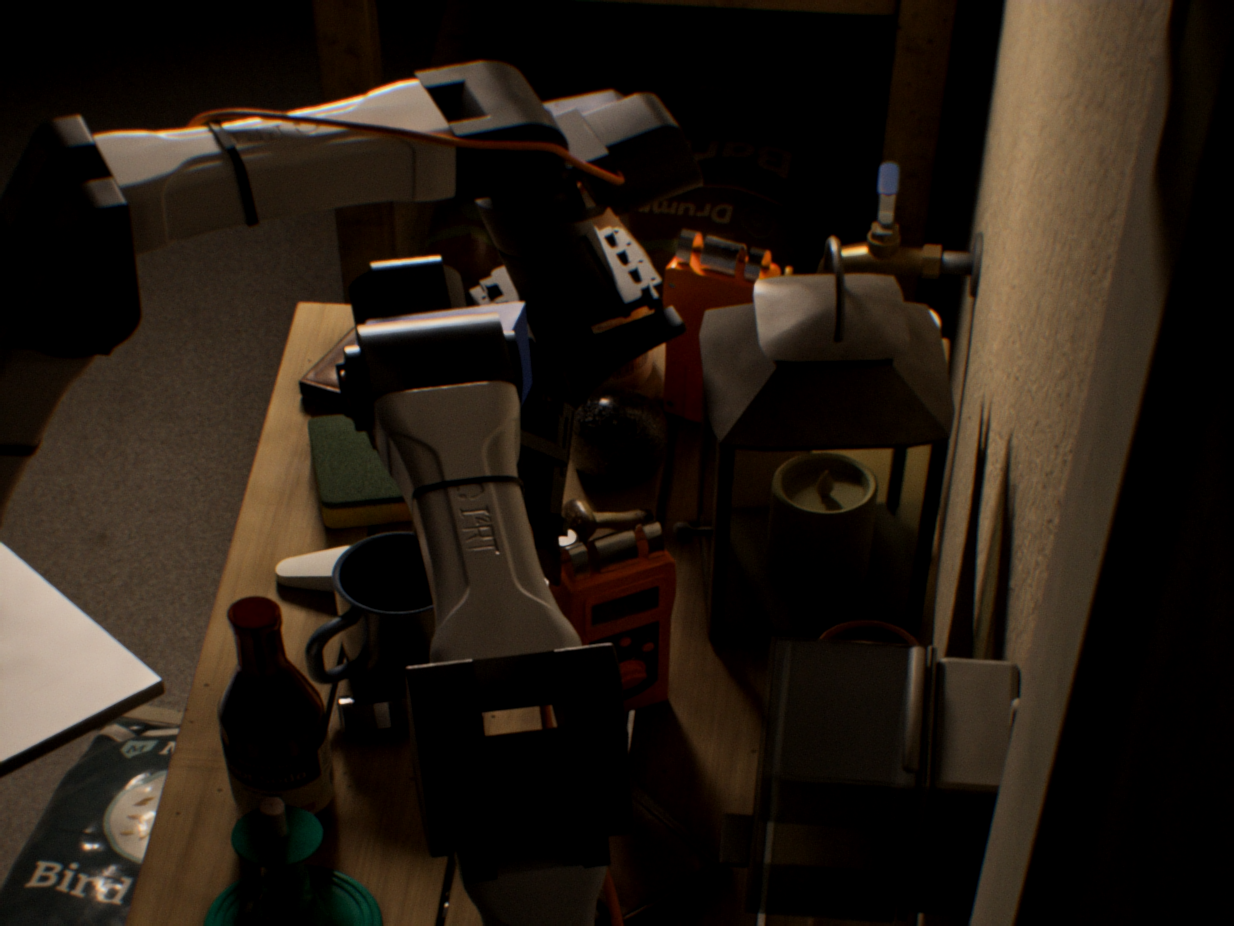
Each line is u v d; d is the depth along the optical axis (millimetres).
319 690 1905
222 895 1783
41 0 3588
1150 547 882
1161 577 894
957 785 1489
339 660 1926
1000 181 2189
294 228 3296
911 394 1744
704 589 1949
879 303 1747
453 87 1653
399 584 1914
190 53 3514
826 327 1728
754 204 2853
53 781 2761
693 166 1707
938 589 2530
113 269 1600
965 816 1507
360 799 1844
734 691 1901
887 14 2446
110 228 1574
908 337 1735
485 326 1438
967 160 2791
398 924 1778
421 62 3498
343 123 1611
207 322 3191
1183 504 810
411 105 1635
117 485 3024
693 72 2977
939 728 1514
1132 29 1272
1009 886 1113
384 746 1873
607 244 1804
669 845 1784
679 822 1829
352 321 2144
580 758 1340
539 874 1382
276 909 1734
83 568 2946
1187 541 878
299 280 3236
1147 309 832
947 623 2326
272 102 3449
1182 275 782
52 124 1609
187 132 1615
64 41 3532
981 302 2289
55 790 2753
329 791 1798
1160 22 1159
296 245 3276
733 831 1639
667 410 2072
